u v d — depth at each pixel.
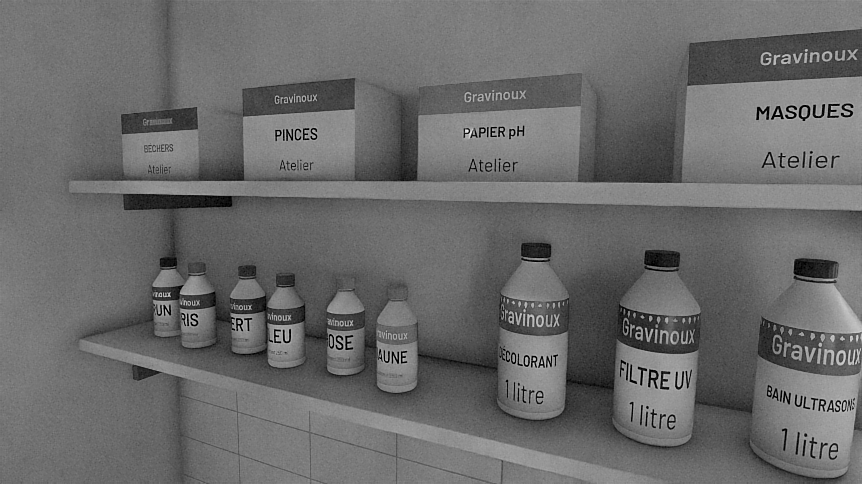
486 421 0.611
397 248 0.860
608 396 0.689
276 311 0.770
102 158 0.954
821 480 0.486
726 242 0.644
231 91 0.996
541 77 0.545
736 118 0.467
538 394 0.607
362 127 0.677
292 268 0.967
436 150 0.607
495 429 0.590
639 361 0.551
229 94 0.999
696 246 0.660
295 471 1.000
